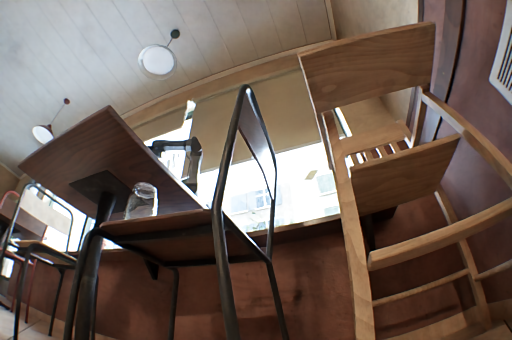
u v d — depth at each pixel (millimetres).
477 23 379
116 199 899
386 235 932
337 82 586
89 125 578
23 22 1323
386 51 505
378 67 545
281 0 1702
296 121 1566
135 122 2342
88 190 836
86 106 2354
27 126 2397
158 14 1693
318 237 1042
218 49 2050
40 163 682
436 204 913
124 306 1104
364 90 607
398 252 294
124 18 1655
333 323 792
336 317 804
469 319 563
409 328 664
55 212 1094
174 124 2054
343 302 832
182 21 1783
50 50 1683
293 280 960
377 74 563
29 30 1420
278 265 1024
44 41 1581
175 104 2235
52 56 1744
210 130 1817
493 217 251
